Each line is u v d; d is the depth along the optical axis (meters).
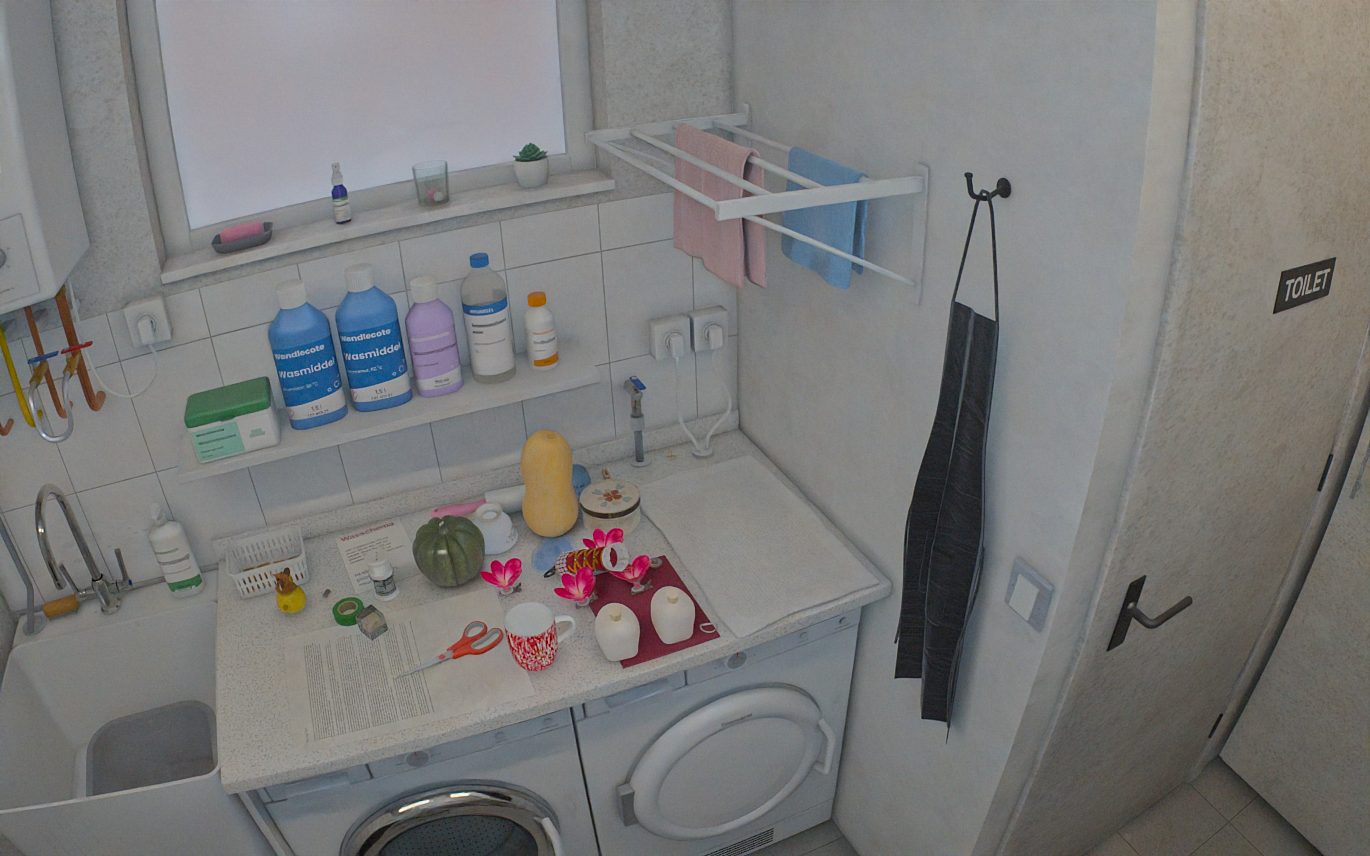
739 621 1.512
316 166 1.566
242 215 1.541
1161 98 0.826
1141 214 0.887
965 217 1.178
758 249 1.479
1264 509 1.412
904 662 1.533
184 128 1.414
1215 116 0.862
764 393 1.927
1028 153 1.027
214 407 1.418
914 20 1.155
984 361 1.154
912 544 1.414
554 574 1.647
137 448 1.512
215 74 1.397
